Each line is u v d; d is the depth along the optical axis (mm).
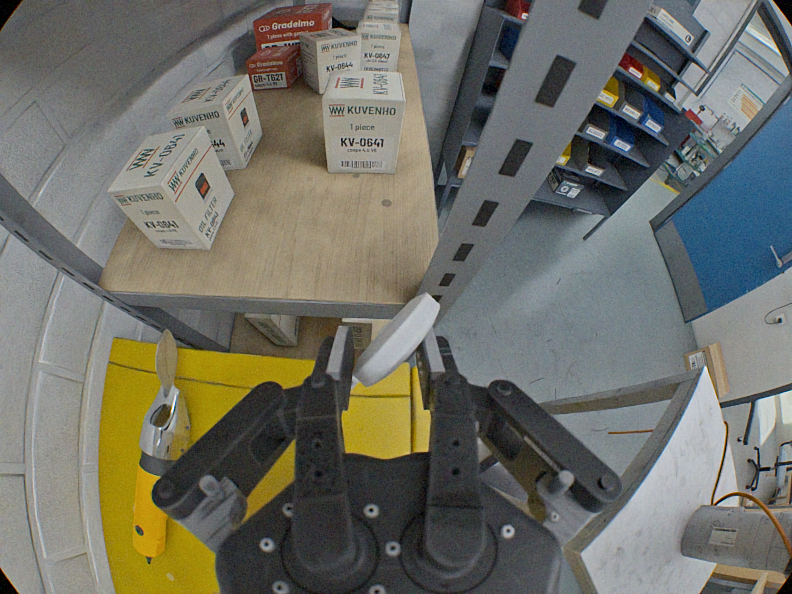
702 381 298
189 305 257
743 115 1608
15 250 93
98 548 118
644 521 201
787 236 546
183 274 242
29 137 75
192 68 311
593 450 1107
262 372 270
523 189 116
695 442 250
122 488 177
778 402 1261
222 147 270
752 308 939
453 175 1314
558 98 71
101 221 221
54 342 151
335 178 314
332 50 337
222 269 250
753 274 871
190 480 51
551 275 1508
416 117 393
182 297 236
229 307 262
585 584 188
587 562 183
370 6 430
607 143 993
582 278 1537
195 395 247
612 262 1646
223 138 258
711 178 1177
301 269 260
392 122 256
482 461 862
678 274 1625
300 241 273
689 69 569
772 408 1311
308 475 55
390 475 62
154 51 204
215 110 221
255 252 262
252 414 76
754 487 843
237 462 66
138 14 134
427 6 694
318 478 55
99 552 116
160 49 216
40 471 88
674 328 1505
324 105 229
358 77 248
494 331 1321
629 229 1856
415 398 284
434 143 1388
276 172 311
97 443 192
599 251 1666
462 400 86
